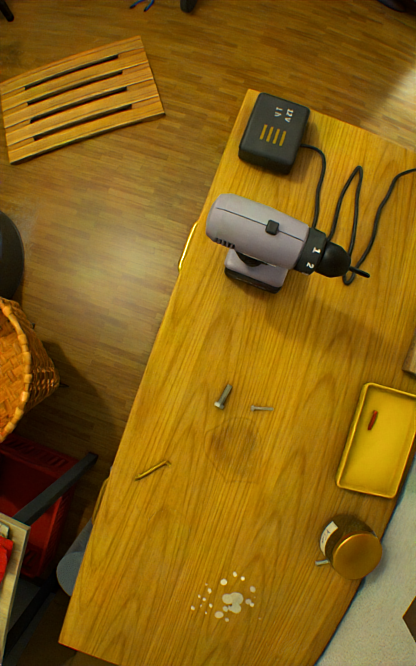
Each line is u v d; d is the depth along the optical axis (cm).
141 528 65.2
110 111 159.2
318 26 164.5
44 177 160.3
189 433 66.1
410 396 64.9
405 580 54.2
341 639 62.2
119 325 157.1
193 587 64.6
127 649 63.8
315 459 65.9
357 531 57.7
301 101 162.1
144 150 160.8
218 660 63.7
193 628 64.2
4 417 124.9
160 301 157.6
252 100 69.1
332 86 162.6
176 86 162.4
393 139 161.3
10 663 95.9
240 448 66.0
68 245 158.8
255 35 164.0
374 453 65.6
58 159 160.7
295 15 164.8
